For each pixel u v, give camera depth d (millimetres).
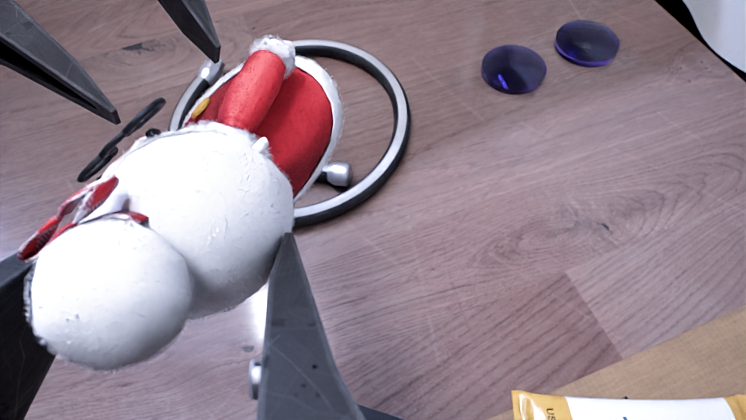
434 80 566
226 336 422
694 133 516
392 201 485
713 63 567
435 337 416
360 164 509
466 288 437
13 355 85
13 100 571
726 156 500
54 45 129
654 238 456
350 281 444
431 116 539
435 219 474
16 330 85
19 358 87
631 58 575
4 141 540
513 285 437
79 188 505
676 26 600
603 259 447
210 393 398
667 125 523
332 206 465
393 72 575
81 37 624
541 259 449
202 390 400
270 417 60
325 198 490
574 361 402
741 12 533
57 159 525
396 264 451
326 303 434
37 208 494
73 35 626
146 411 393
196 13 145
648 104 538
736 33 546
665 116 529
